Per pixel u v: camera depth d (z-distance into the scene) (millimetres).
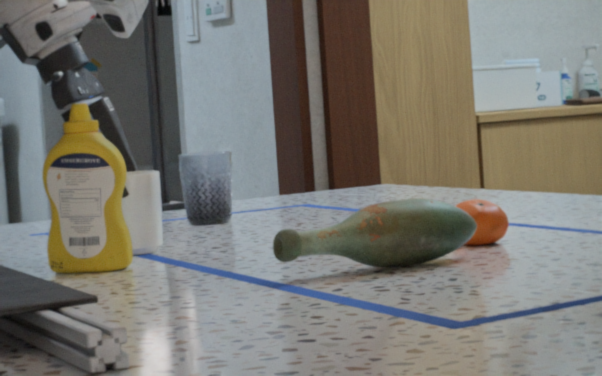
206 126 3327
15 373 935
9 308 1014
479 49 3731
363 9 2827
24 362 975
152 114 2294
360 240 1336
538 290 1150
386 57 3138
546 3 3849
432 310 1089
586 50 3838
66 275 1483
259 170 3103
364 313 1099
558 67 3877
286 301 1193
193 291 1295
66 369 940
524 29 3810
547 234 1560
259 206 2252
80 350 944
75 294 1062
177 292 1295
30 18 1603
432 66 3204
